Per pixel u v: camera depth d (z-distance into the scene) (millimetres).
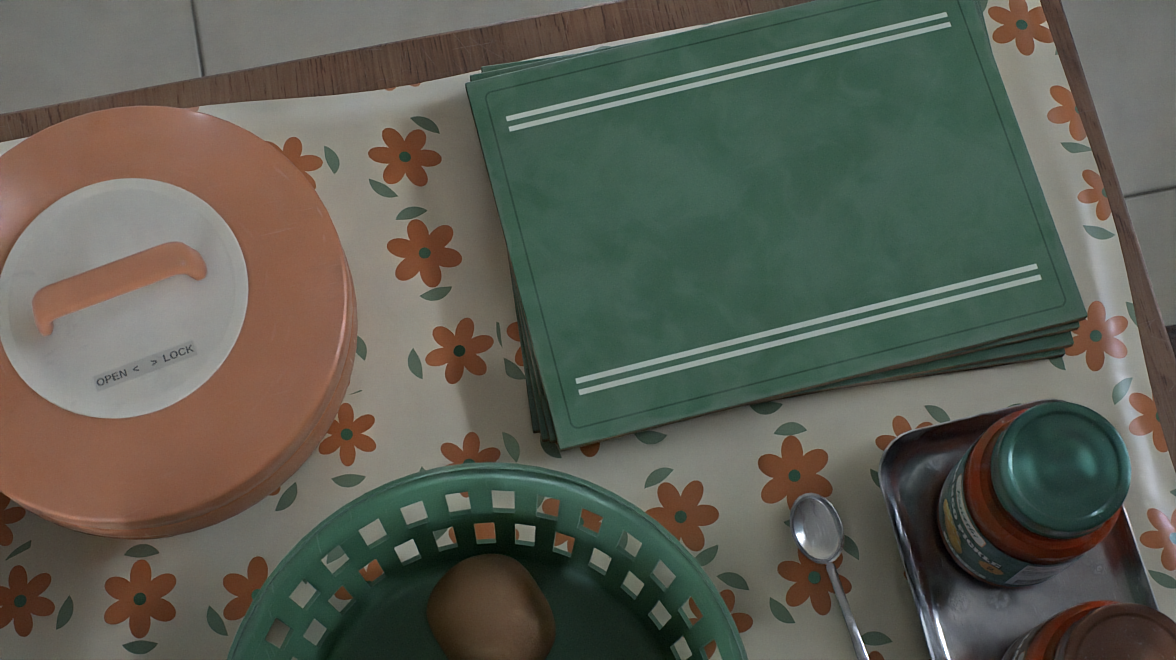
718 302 922
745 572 903
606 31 999
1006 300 922
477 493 845
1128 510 912
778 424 927
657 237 934
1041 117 981
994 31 998
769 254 931
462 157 975
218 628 895
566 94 960
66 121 881
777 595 899
